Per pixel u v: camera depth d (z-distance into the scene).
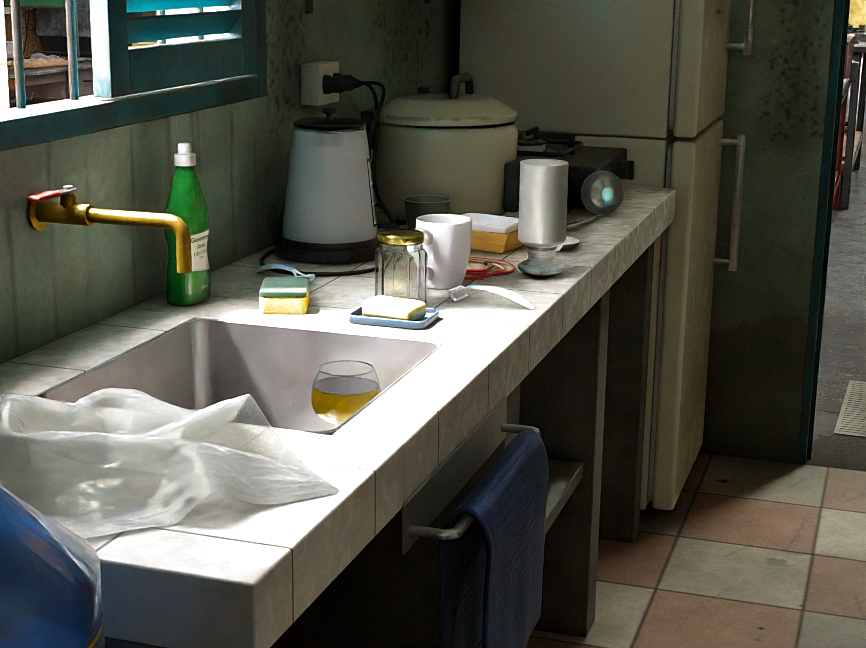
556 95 3.187
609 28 3.116
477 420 1.728
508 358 1.844
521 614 1.708
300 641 2.221
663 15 3.073
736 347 3.760
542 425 2.721
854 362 4.742
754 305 3.719
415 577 2.131
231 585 1.141
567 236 2.480
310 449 1.444
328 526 1.280
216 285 2.148
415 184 2.569
